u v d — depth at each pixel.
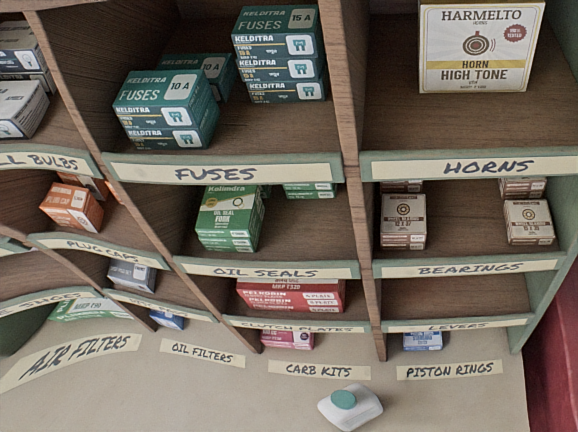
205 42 0.518
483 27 0.404
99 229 0.516
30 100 0.398
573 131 0.417
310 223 0.548
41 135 0.399
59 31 0.310
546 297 0.581
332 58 0.311
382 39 0.522
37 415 0.679
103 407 0.666
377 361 0.753
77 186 0.538
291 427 0.632
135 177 0.384
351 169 0.389
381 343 0.678
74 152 0.369
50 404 0.683
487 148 0.382
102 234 0.513
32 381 0.706
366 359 0.755
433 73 0.437
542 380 0.800
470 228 0.544
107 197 0.561
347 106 0.342
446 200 0.573
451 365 0.746
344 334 0.792
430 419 0.655
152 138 0.388
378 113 0.434
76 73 0.338
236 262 0.492
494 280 0.677
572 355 0.692
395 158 0.377
